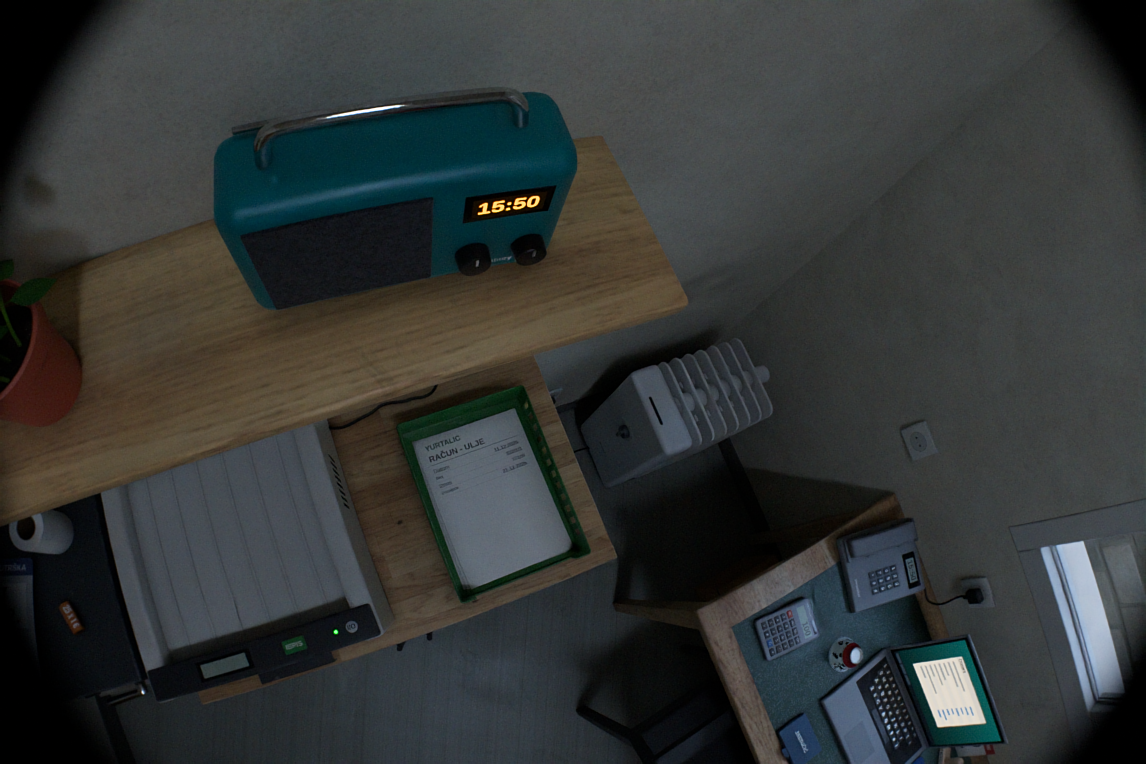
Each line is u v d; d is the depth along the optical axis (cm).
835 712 109.0
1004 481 102.9
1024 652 102.8
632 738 125.2
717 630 111.3
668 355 183.0
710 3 45.2
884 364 128.0
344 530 76.4
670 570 189.2
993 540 108.1
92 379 37.8
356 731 146.3
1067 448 87.2
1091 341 78.3
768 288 152.4
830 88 65.7
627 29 45.6
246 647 66.3
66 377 34.5
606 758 161.7
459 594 96.8
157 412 38.8
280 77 35.6
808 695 110.6
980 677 98.6
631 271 54.4
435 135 35.6
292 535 77.0
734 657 110.0
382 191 34.1
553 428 114.3
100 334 39.1
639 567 187.0
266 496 77.8
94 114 29.0
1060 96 69.5
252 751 134.7
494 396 107.8
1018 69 74.4
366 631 71.9
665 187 77.3
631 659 175.5
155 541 70.4
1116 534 79.1
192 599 69.4
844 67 61.8
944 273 105.0
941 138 93.7
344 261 38.9
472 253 43.0
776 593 117.2
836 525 150.4
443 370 46.5
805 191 96.6
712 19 47.4
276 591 73.6
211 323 42.4
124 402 38.1
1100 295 74.5
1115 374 75.1
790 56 56.7
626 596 182.5
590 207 55.8
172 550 70.8
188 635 67.3
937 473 120.4
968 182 92.7
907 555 121.4
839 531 126.3
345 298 46.3
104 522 79.3
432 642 162.3
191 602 69.2
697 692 133.8
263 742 136.8
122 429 37.4
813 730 108.0
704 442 147.2
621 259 54.6
